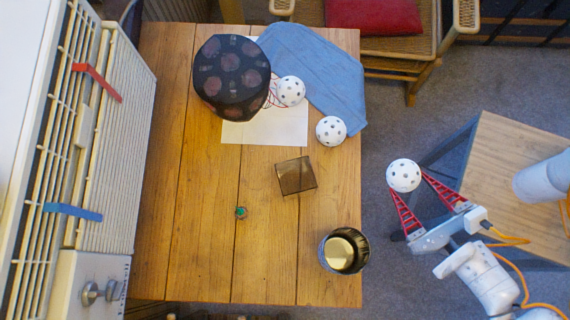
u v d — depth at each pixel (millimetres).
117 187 661
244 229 929
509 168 1060
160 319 1346
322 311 1576
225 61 928
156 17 1198
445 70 1854
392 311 1577
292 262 909
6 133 472
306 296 890
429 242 779
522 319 679
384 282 1605
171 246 919
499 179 1052
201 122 998
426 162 1540
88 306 580
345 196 949
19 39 505
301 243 920
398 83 1836
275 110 1006
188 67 1038
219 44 942
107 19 869
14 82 490
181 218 935
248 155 976
